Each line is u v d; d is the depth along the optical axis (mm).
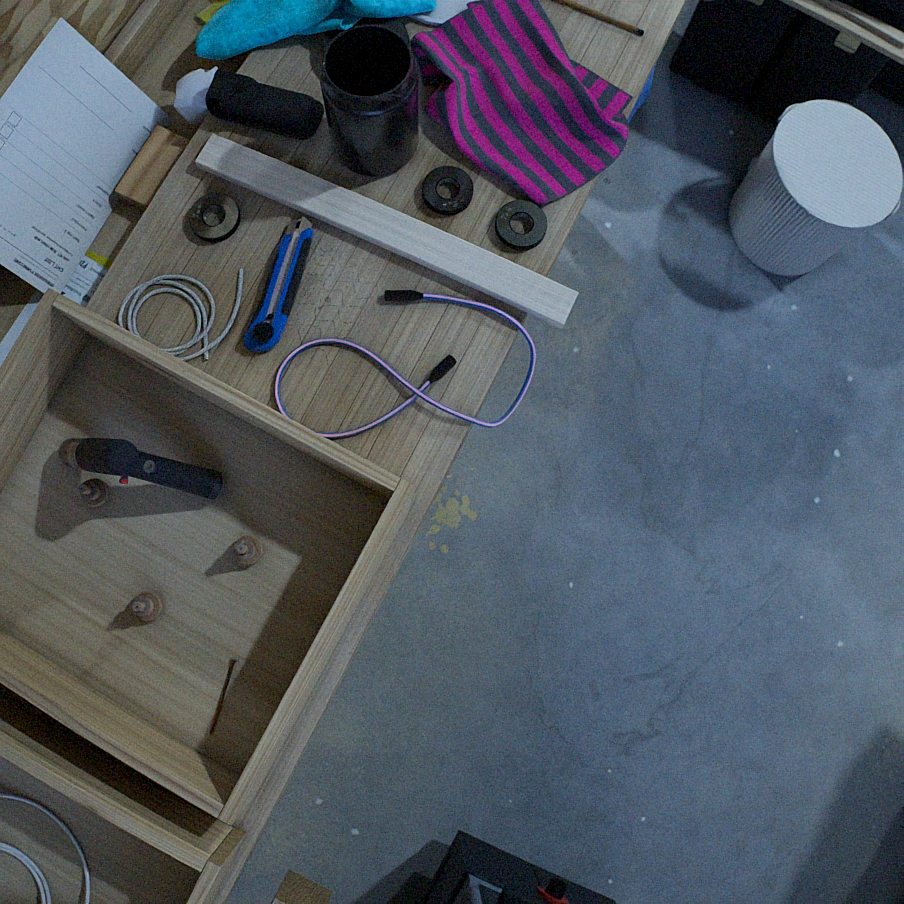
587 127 1033
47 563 927
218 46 1053
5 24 863
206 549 934
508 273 994
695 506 1873
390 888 1710
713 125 2050
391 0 1033
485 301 1006
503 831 1738
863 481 1892
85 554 930
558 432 1897
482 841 1652
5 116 933
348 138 946
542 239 1016
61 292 1057
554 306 987
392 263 1012
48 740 848
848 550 1862
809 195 1659
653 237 1988
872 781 1765
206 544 935
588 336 1939
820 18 1592
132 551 932
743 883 1721
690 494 1878
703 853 1733
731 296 1966
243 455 954
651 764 1769
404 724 1776
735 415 1913
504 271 994
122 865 867
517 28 1071
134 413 960
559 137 1046
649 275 1970
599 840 1737
